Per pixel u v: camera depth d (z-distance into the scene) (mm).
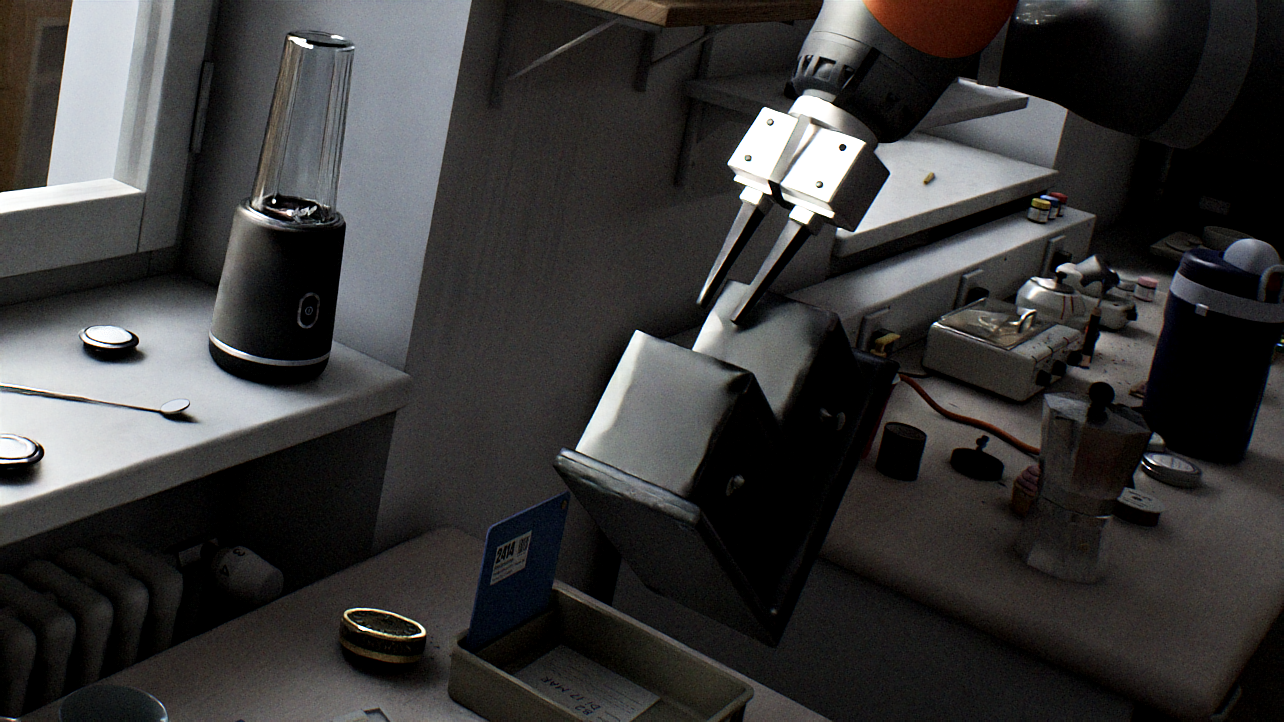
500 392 1879
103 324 1693
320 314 1614
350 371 1680
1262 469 2357
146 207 1796
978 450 2146
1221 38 1222
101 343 1602
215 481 1847
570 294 1951
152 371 1595
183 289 1834
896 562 1864
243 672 1453
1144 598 1872
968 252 2848
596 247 1973
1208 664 1744
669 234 2119
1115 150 3811
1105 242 3692
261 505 1838
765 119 1284
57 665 1493
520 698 1418
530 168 1809
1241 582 1963
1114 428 1846
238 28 1830
